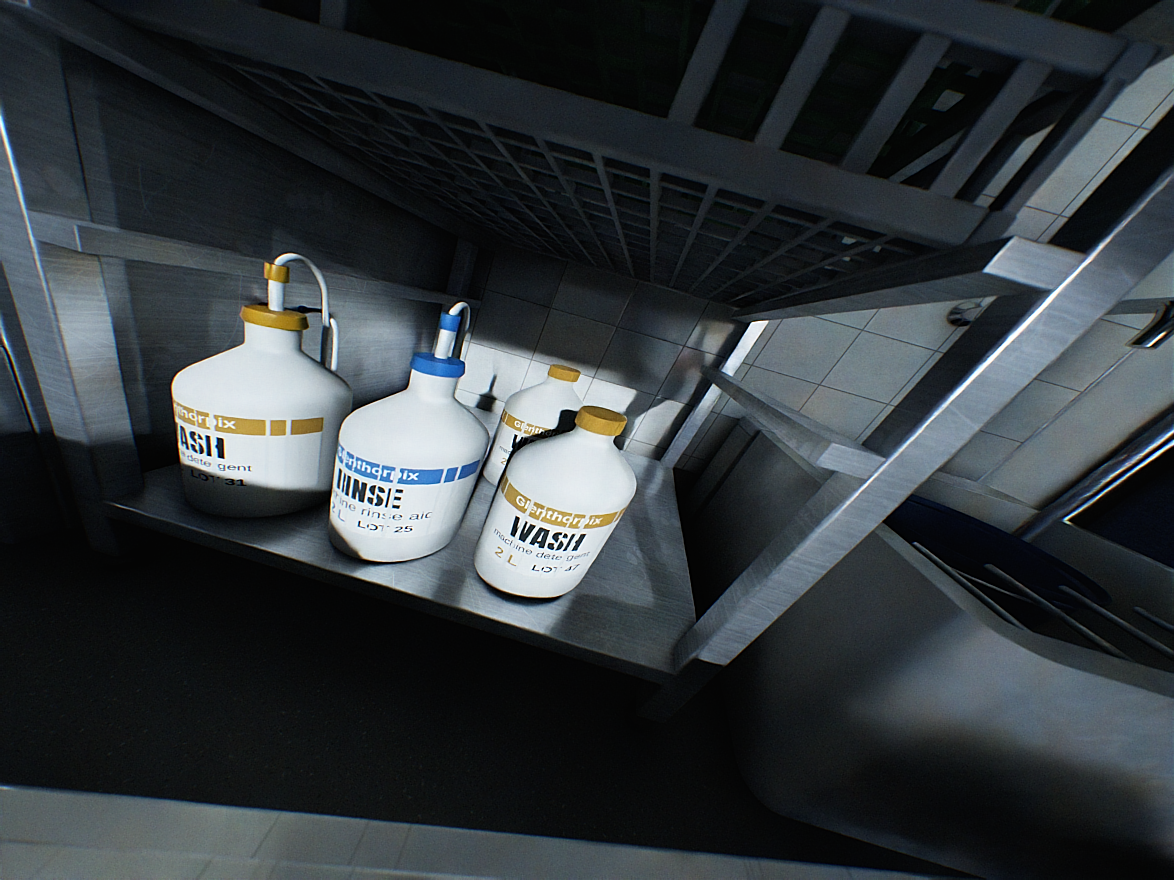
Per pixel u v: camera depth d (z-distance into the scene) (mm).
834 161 251
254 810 168
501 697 349
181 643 320
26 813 150
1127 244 152
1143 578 499
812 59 160
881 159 324
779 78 262
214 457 302
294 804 248
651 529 526
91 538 343
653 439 849
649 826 288
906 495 212
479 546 356
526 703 350
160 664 301
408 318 670
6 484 295
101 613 325
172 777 244
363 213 480
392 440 277
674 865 189
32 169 210
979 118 162
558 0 386
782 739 311
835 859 300
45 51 196
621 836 278
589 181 248
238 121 270
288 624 360
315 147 313
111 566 360
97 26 189
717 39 162
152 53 210
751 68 262
